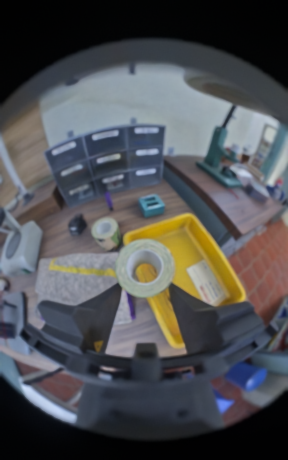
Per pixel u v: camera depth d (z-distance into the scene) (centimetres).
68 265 17.8
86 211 30.0
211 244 20.8
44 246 23.2
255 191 26.5
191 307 6.6
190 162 38.2
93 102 14.9
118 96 15.9
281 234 136.1
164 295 17.3
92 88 9.8
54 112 11.0
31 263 17.6
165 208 30.9
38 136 13.9
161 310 17.4
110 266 18.0
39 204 23.6
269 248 117.9
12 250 15.0
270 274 96.3
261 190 25.5
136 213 29.6
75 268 17.8
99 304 6.6
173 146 39.8
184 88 15.6
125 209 30.3
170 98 20.0
